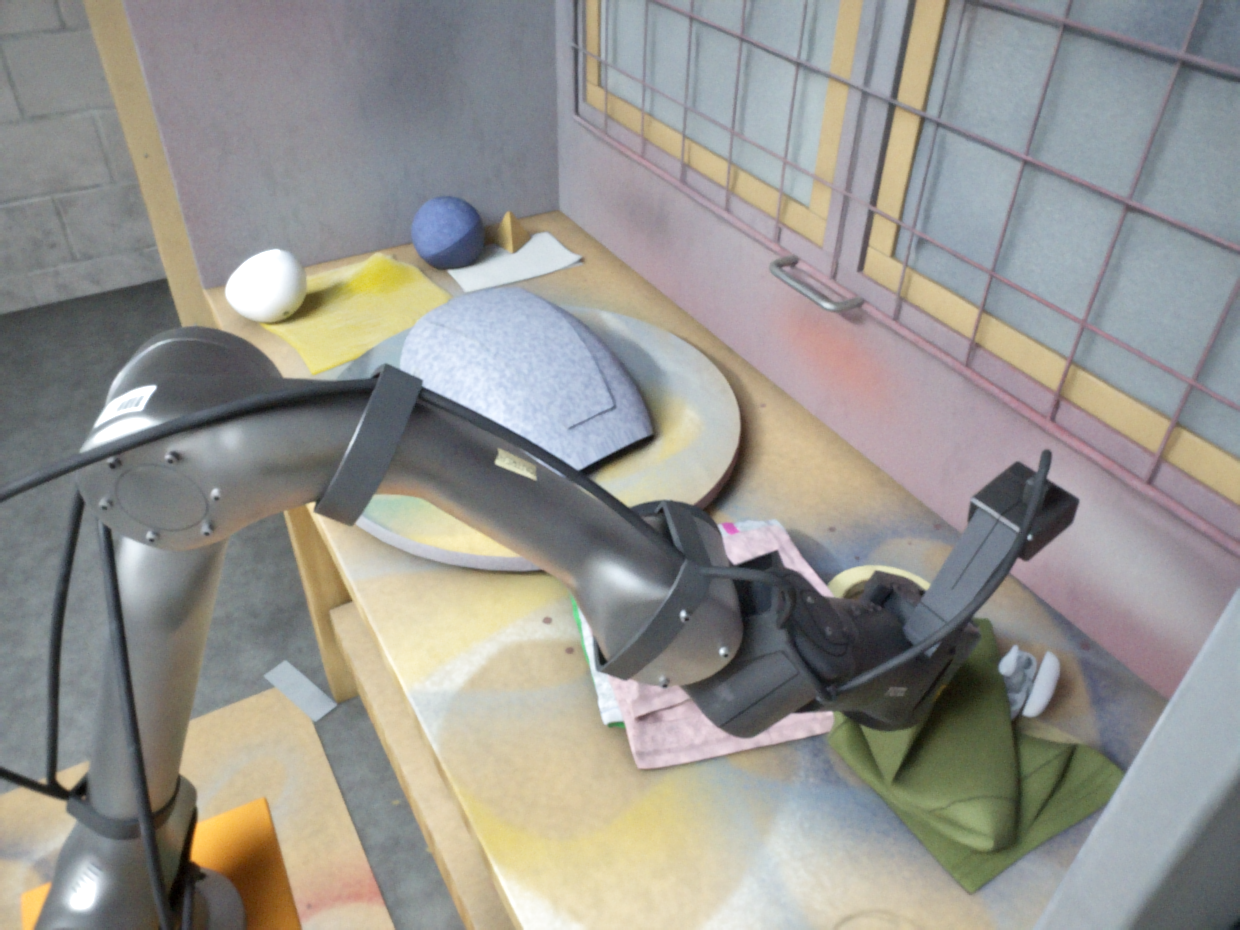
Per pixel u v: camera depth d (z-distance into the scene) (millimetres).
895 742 695
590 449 925
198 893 639
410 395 379
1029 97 728
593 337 990
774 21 948
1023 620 841
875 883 654
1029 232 765
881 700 559
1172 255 667
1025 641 823
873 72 846
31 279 2836
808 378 1064
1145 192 671
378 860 1543
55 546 2091
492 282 1300
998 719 719
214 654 1865
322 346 1171
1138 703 774
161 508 366
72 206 2783
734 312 1151
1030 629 833
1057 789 709
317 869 1526
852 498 965
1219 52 602
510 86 1336
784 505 956
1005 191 771
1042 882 656
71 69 2598
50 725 479
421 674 787
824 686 466
